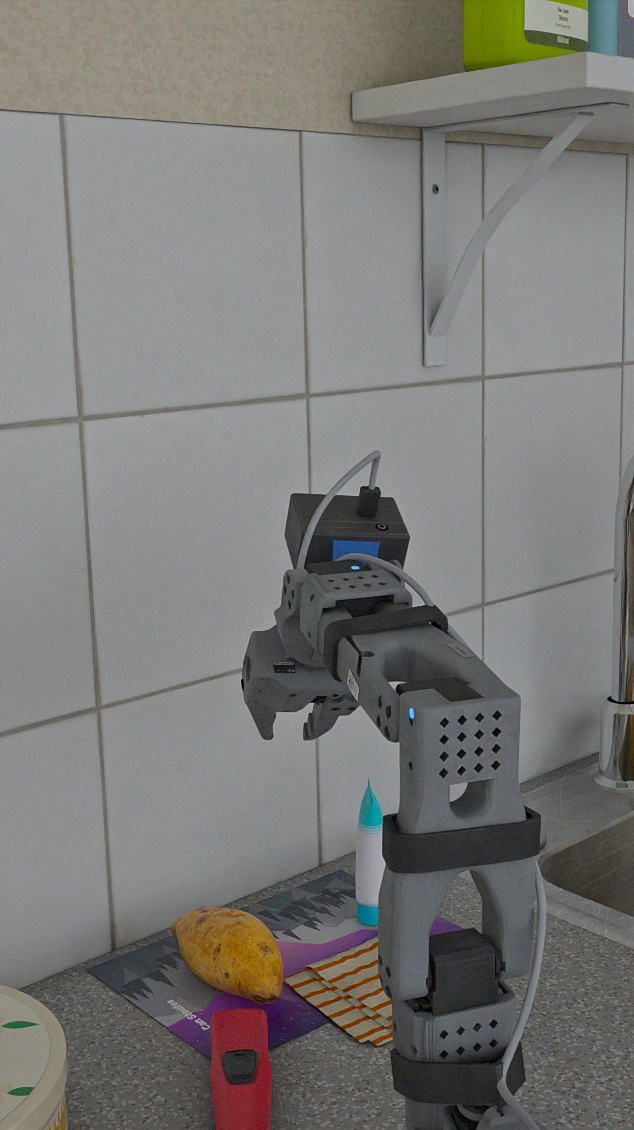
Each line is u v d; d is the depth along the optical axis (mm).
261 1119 734
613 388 1285
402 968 591
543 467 1230
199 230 937
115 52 873
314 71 986
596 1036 848
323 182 1007
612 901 1177
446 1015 600
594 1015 871
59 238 865
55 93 848
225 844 1033
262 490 1009
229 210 952
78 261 876
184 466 957
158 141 905
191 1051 842
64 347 878
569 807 1205
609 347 1272
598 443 1281
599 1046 836
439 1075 593
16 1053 728
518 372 1190
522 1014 591
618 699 1233
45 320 866
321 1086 802
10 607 878
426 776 571
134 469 928
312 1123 767
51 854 927
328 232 1017
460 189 1107
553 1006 883
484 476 1179
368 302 1055
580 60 854
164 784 985
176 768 990
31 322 860
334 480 1057
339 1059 830
